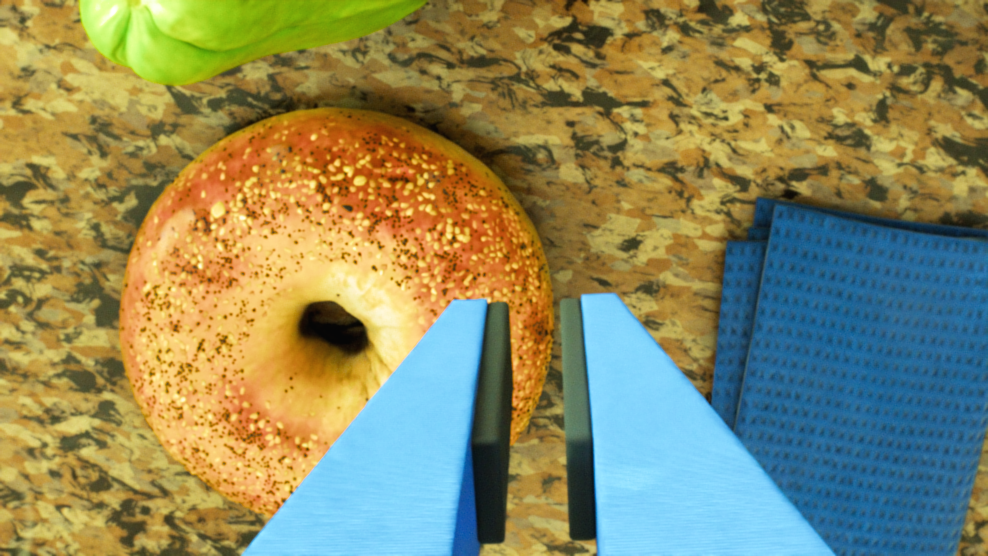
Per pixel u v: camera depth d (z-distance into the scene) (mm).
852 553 405
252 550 79
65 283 396
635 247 391
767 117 379
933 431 393
